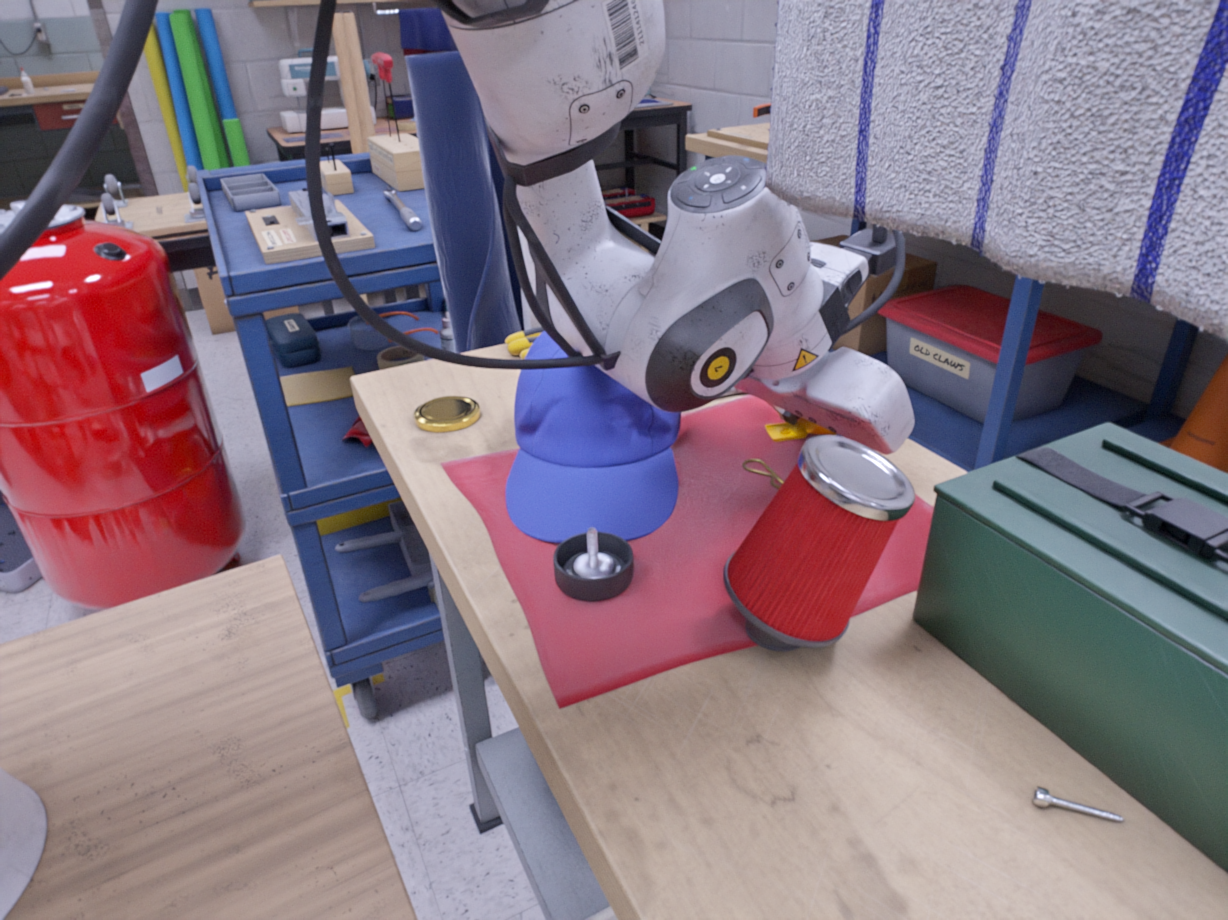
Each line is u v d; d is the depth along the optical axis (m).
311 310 3.582
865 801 0.436
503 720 1.509
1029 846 0.409
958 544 0.499
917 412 2.104
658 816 0.432
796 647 0.536
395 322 1.916
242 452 2.457
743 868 0.405
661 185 4.154
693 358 0.539
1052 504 0.482
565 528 0.651
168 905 0.396
